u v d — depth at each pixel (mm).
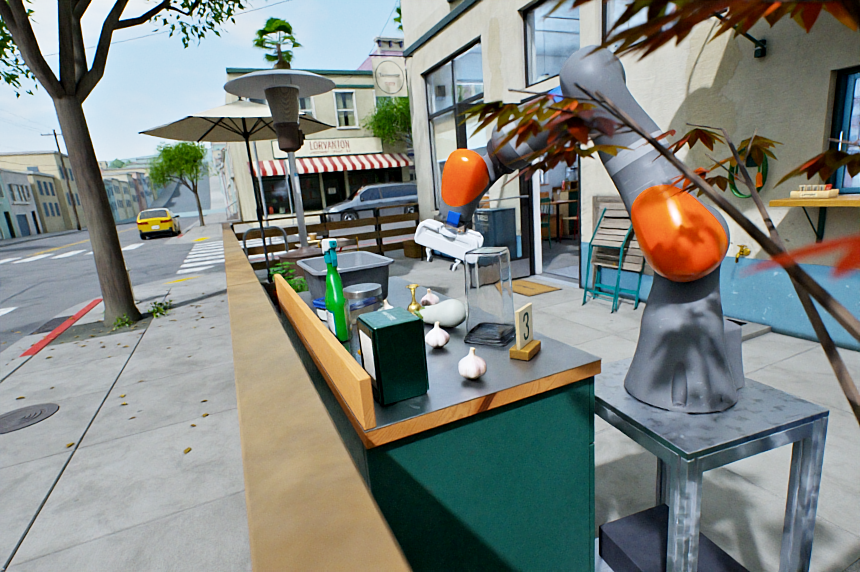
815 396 2348
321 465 490
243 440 557
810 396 2353
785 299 3138
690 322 976
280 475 479
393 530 808
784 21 2872
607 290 4626
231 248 3014
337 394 913
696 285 1015
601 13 4213
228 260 2377
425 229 1340
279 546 381
